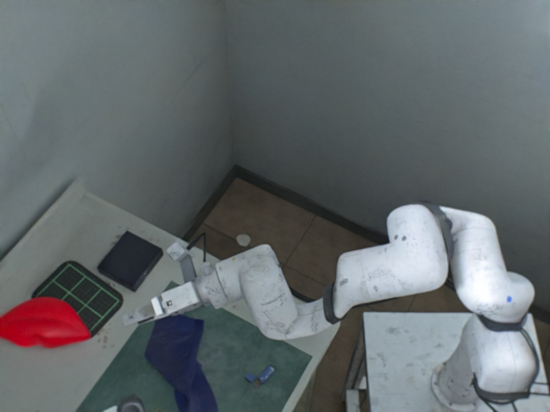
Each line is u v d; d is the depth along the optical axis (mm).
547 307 2258
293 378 1392
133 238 1538
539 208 1930
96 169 1716
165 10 1686
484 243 1109
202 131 2195
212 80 2099
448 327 1663
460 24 1606
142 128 1837
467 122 1826
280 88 2121
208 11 1886
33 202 1536
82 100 1536
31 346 1426
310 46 1916
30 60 1326
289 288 1196
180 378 1359
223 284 1178
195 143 2187
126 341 1432
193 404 1332
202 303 1220
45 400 1363
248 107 2280
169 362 1396
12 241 1528
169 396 1368
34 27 1297
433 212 1090
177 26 1771
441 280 1053
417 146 1998
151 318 1255
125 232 1547
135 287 1485
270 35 1966
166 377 1377
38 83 1377
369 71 1871
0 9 1201
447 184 2055
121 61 1609
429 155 2000
